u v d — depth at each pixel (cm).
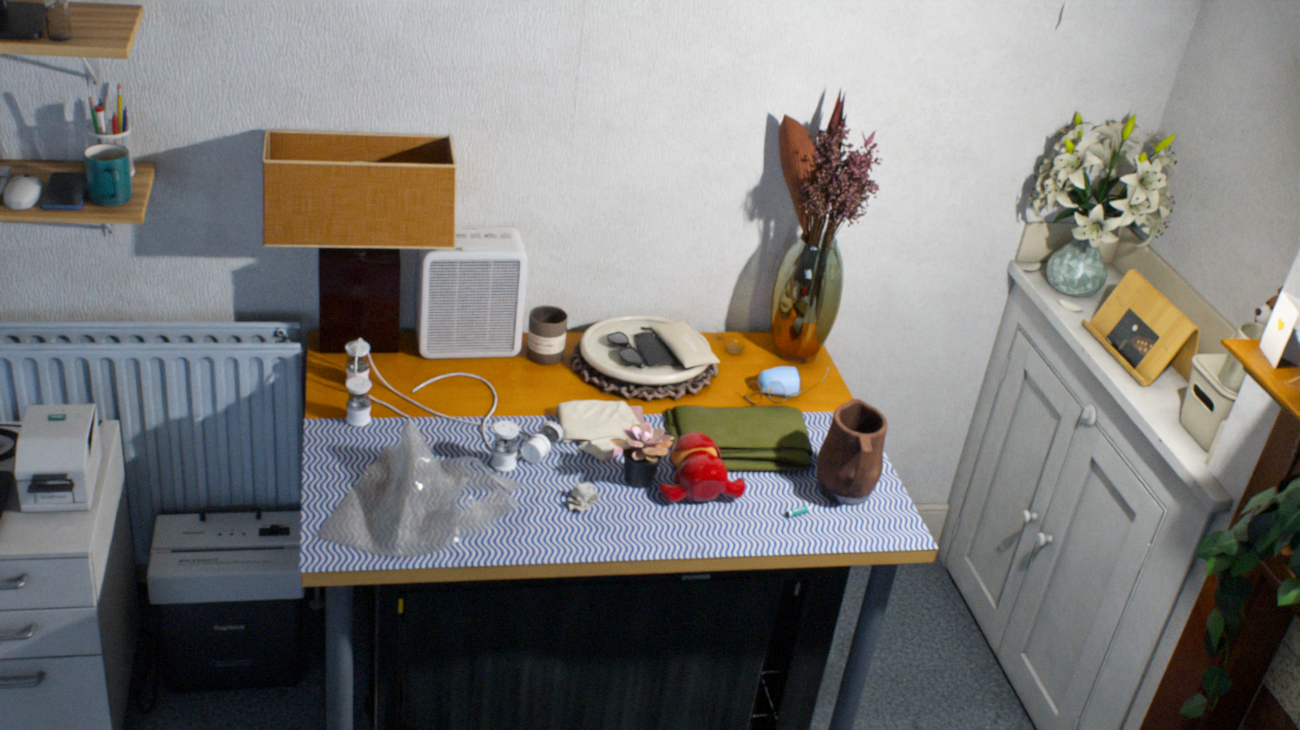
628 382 294.6
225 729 299.0
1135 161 323.2
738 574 268.1
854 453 264.0
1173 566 271.4
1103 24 301.9
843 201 293.1
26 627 257.8
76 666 265.2
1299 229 272.6
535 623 263.8
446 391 289.2
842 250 321.6
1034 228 326.5
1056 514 315.5
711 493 263.3
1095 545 301.4
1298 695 237.5
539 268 309.2
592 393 294.9
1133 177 294.7
